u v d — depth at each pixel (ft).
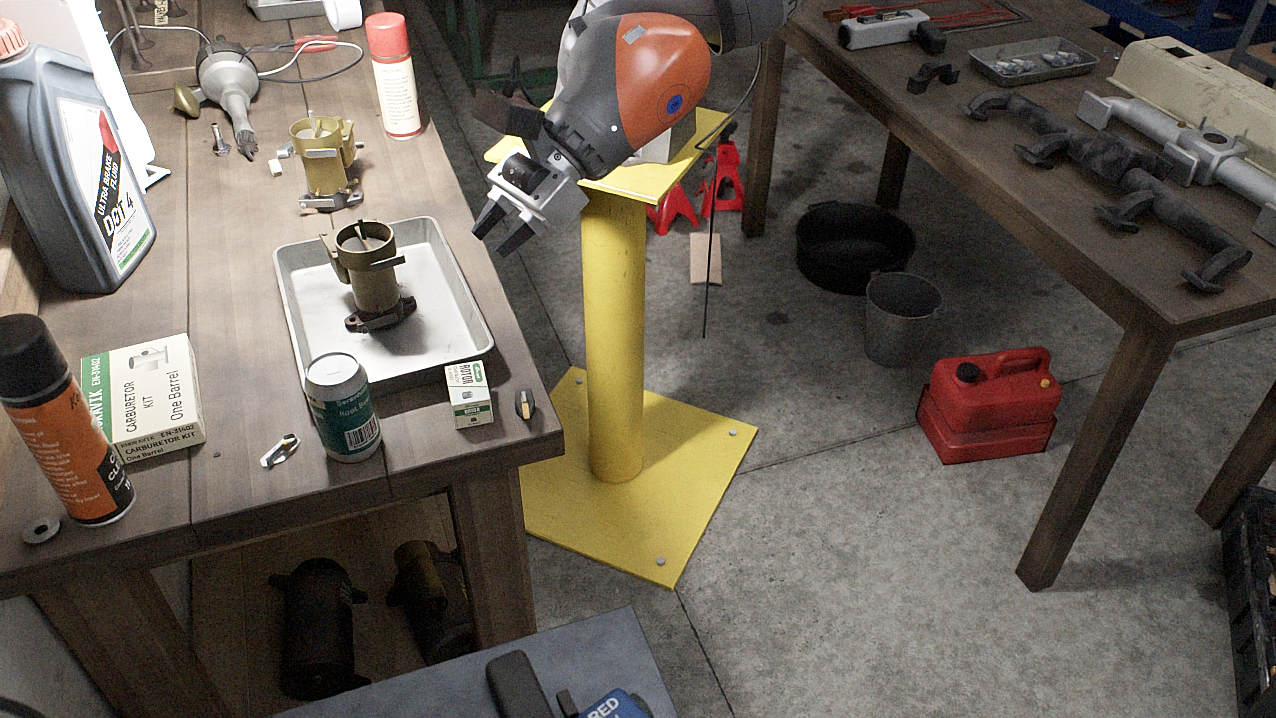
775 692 5.972
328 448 3.399
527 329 8.675
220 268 4.369
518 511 4.068
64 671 3.647
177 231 4.596
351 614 5.391
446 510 6.224
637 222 5.723
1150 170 5.546
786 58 13.240
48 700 3.443
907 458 7.502
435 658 5.149
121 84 4.549
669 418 7.760
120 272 4.210
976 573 6.674
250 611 5.629
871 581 6.614
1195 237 5.035
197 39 6.038
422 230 4.497
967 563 6.738
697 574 6.645
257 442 3.537
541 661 2.861
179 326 4.048
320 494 3.372
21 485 3.368
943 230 9.981
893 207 10.266
